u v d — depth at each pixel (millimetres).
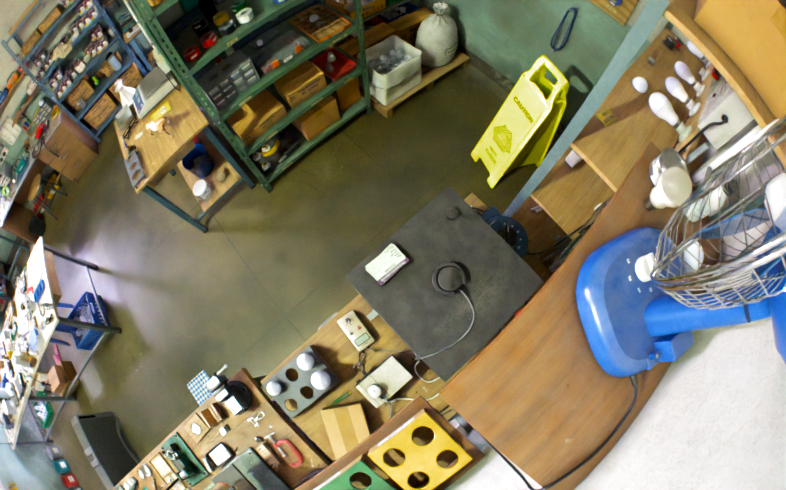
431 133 2296
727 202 494
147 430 1690
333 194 2170
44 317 1149
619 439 354
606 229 437
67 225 2112
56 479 1114
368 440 672
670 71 858
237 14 1057
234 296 1990
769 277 134
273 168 2073
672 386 338
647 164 470
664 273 377
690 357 344
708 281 126
